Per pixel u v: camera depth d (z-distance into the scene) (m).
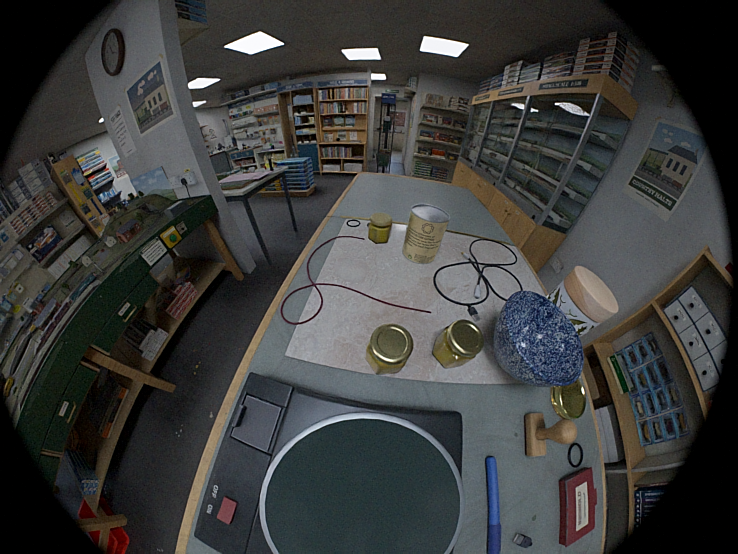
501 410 0.183
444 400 0.203
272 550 0.057
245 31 0.769
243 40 0.917
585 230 0.855
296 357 0.241
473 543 0.070
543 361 0.193
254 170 1.509
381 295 0.323
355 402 0.176
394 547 0.066
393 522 0.083
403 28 0.957
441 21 0.720
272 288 1.507
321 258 0.395
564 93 0.522
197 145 0.765
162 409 0.719
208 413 0.785
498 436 0.160
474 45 0.969
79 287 0.337
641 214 0.379
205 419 0.756
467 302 0.313
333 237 0.452
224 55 1.095
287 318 0.289
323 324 0.281
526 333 0.234
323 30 1.032
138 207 0.851
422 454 0.127
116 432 0.398
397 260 0.390
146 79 0.347
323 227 0.487
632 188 0.406
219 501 0.084
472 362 0.234
